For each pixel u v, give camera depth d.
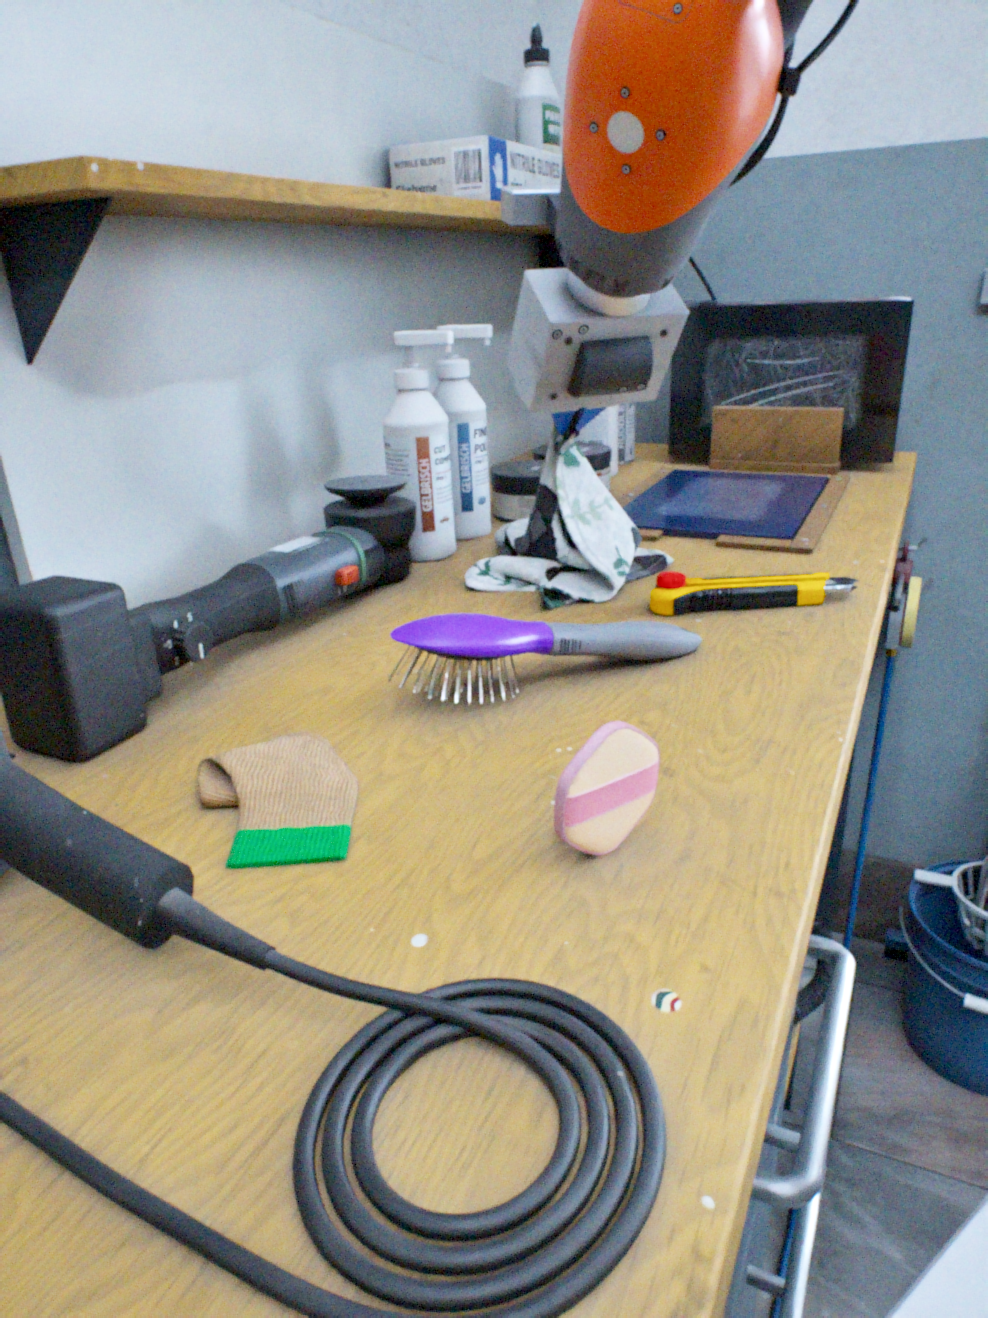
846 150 1.245
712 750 0.530
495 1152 0.293
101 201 0.565
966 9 1.136
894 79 1.193
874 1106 1.349
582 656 0.669
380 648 0.701
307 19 0.859
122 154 0.694
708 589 0.740
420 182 0.984
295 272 0.892
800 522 0.954
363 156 0.966
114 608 0.547
